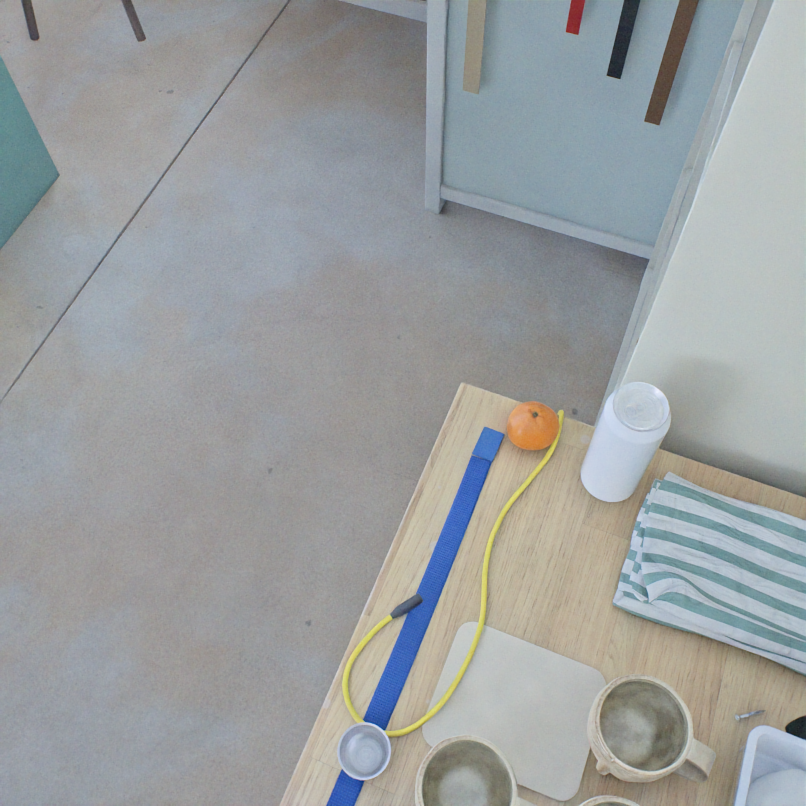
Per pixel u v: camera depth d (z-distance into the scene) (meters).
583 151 1.896
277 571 1.774
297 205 2.261
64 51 2.575
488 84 1.846
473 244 2.187
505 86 1.833
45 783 1.584
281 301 2.110
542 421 0.969
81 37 2.605
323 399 1.972
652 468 0.994
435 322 2.072
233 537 1.812
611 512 0.968
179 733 1.622
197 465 1.896
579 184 1.980
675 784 0.830
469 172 2.085
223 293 2.125
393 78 2.493
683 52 1.611
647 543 0.931
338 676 0.885
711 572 0.921
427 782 0.809
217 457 1.904
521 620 0.910
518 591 0.926
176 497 1.859
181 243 2.205
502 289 2.116
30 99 2.476
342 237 2.206
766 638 0.865
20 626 1.727
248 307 2.103
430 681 0.881
